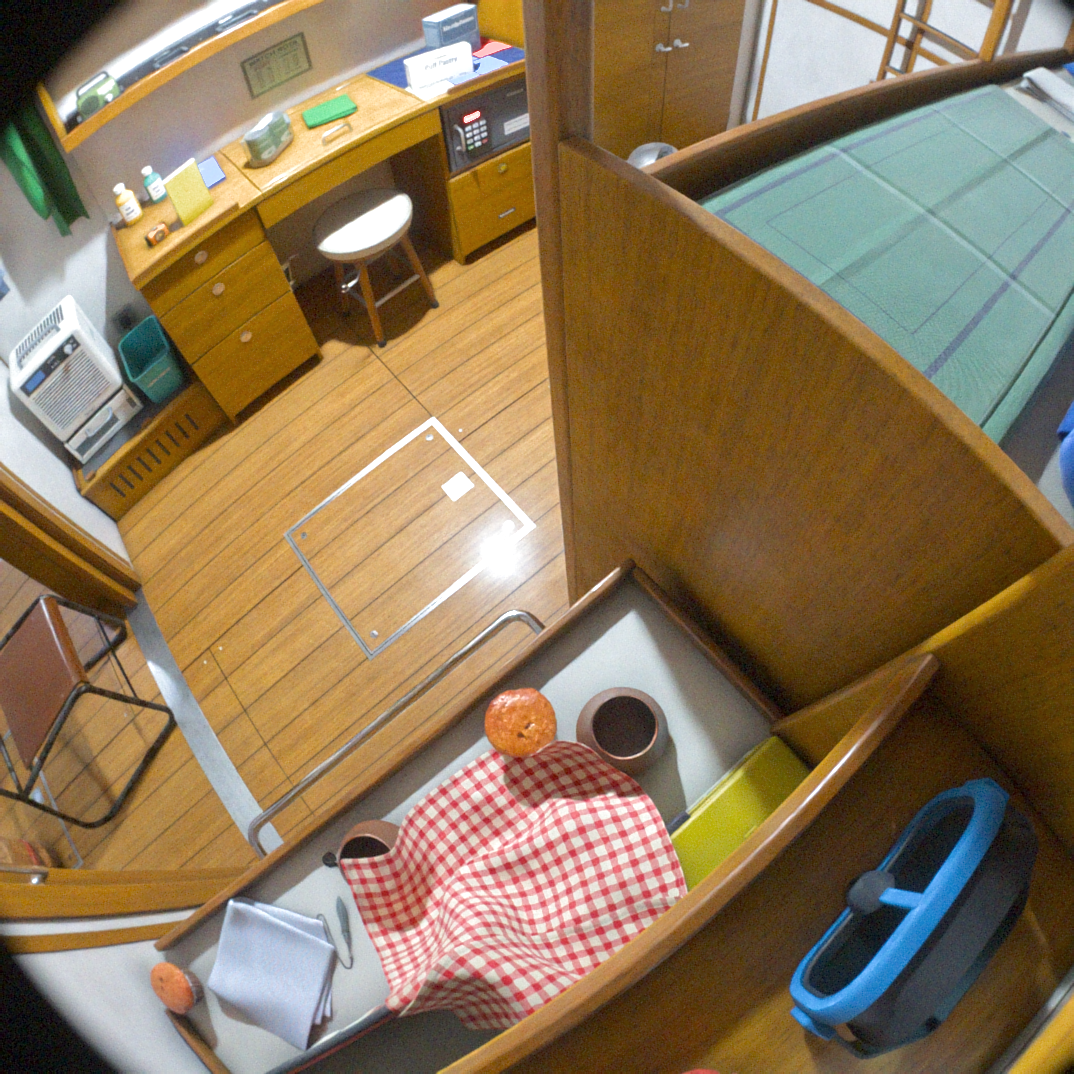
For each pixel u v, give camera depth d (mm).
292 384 2047
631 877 604
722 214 548
